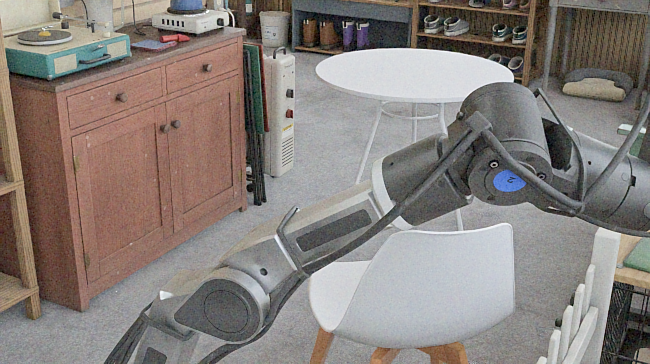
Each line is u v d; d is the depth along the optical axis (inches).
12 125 97.55
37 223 107.24
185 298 26.06
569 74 212.32
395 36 246.71
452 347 73.54
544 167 21.60
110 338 103.43
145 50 114.06
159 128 115.61
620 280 66.97
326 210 24.51
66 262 106.98
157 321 27.77
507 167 21.24
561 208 22.27
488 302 67.48
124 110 108.61
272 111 141.94
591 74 214.89
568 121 190.44
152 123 114.44
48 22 112.83
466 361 73.69
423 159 22.82
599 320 65.32
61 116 98.80
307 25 246.05
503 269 66.21
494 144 21.21
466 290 65.06
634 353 101.28
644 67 195.27
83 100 101.46
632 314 108.76
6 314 108.33
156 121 114.73
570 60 224.82
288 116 143.46
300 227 24.86
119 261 113.64
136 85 109.56
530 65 230.57
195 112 122.77
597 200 22.79
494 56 225.71
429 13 235.49
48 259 108.63
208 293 25.63
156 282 116.93
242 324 25.66
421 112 195.21
